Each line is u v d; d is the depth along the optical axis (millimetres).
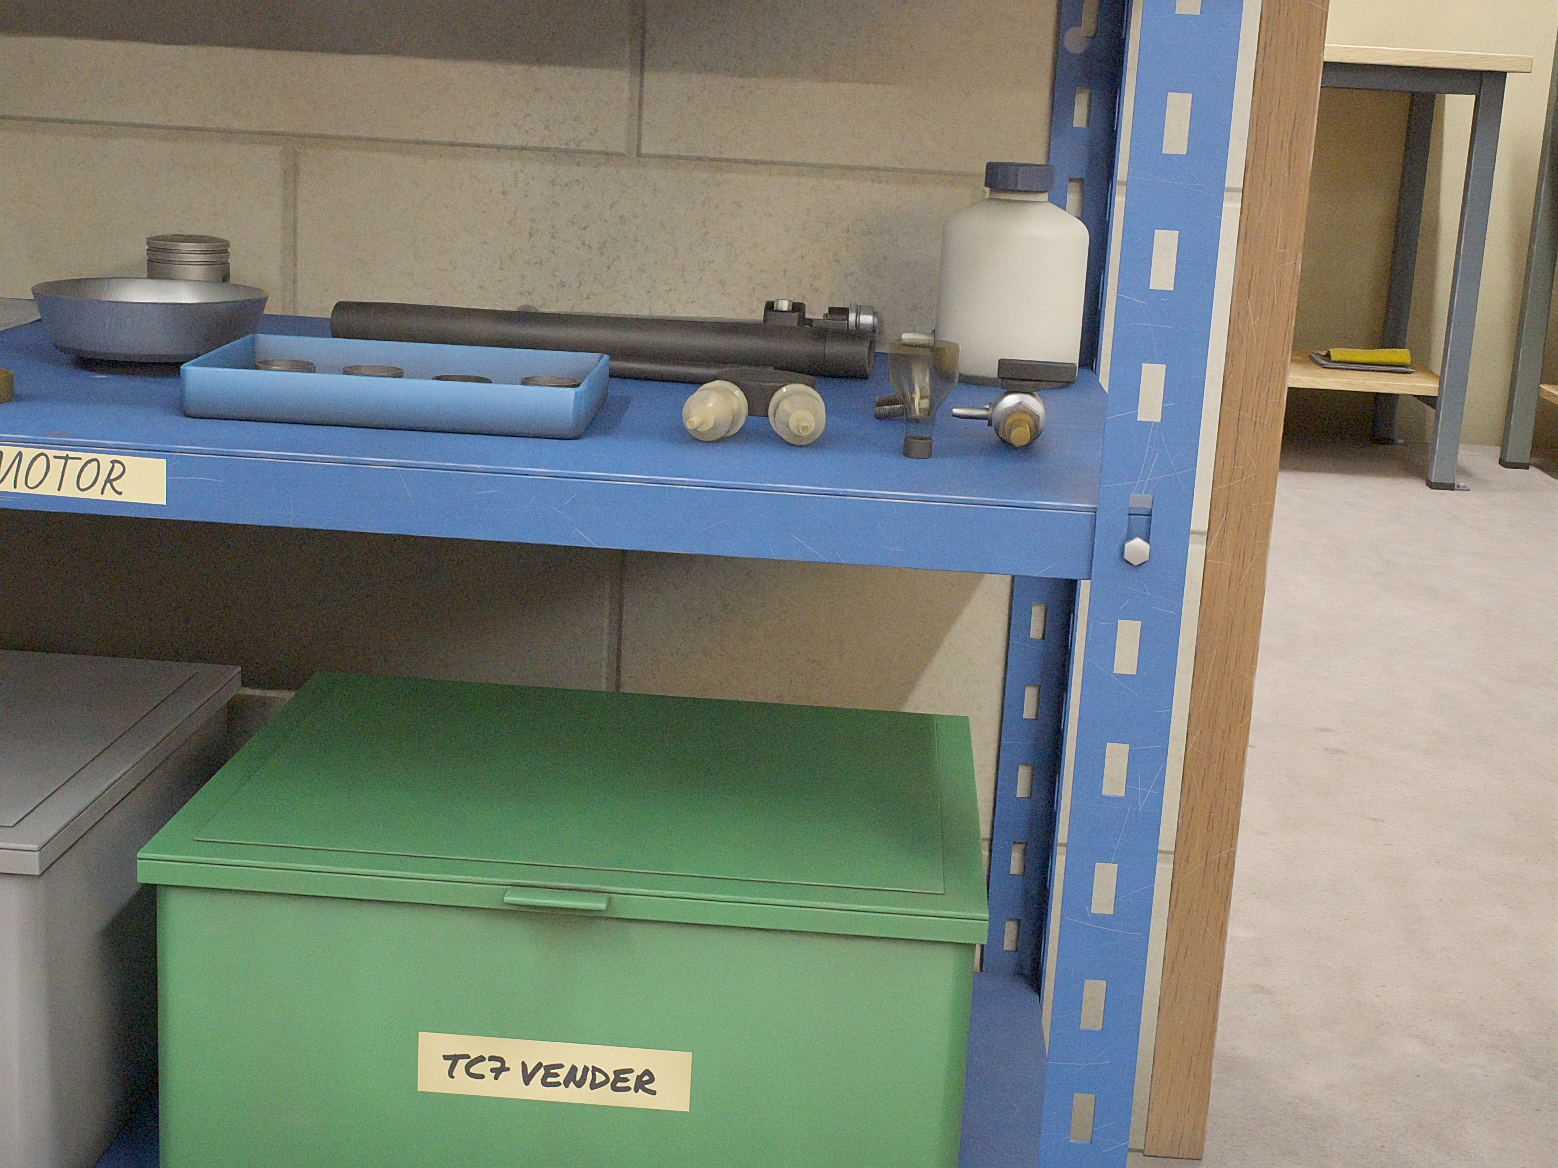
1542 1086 1519
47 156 1280
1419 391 3875
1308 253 4340
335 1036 960
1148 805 866
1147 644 851
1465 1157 1409
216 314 1019
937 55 1239
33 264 1295
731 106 1252
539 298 1283
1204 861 1339
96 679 1186
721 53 1245
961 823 1039
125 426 892
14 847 944
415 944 948
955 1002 942
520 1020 954
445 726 1138
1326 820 2055
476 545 1319
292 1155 974
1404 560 3251
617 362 1101
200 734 1176
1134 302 821
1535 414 4119
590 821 1009
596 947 944
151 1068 1131
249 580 1332
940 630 1315
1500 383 4377
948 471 897
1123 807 866
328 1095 967
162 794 1119
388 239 1280
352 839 969
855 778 1092
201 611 1338
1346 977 1688
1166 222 814
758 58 1245
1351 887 1883
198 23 1258
